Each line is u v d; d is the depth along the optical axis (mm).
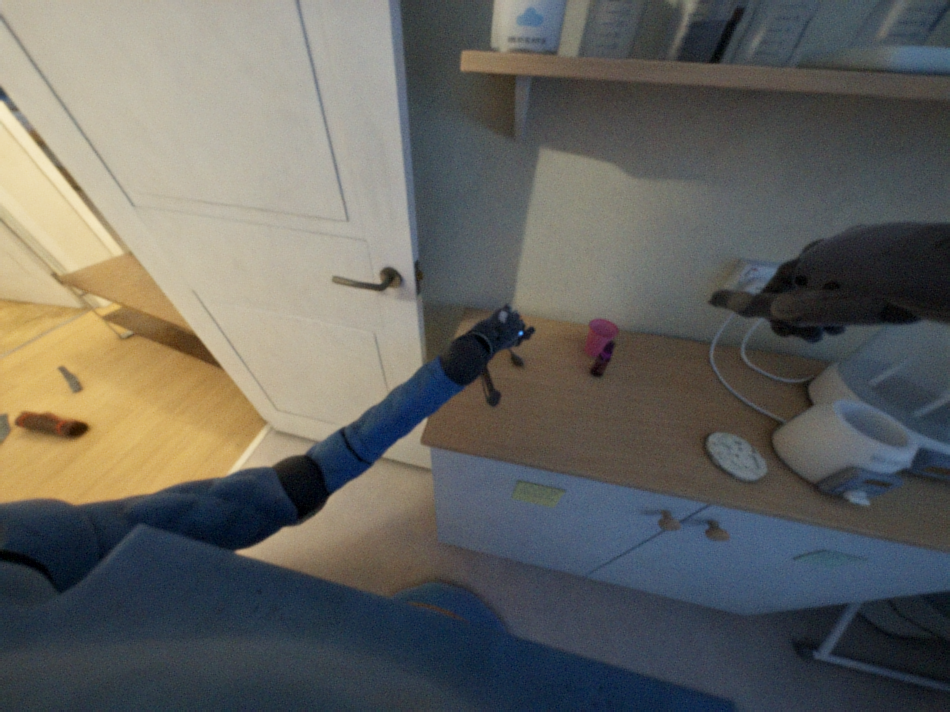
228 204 669
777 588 782
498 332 541
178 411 1579
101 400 1607
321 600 135
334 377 1056
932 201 556
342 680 85
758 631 1045
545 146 613
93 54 523
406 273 685
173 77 519
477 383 686
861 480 482
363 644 119
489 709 107
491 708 108
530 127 596
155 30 478
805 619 1074
